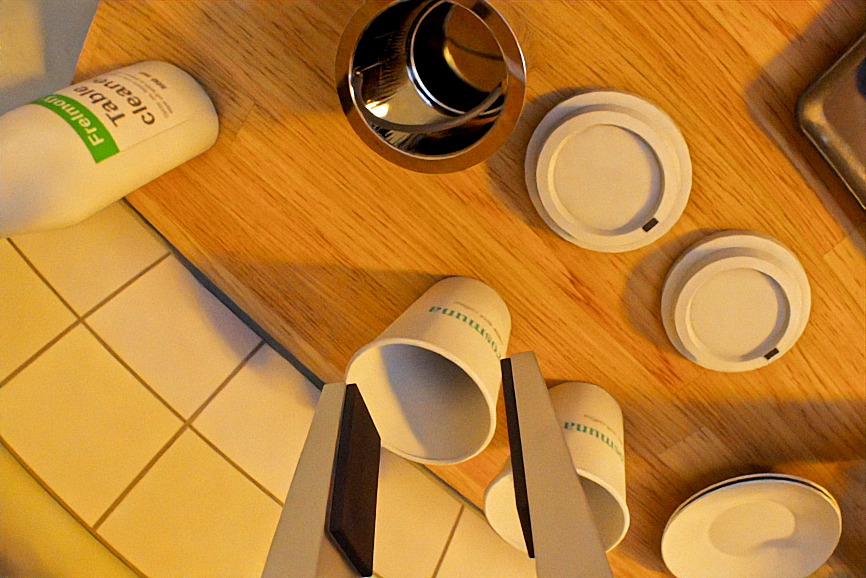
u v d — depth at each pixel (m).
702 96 0.289
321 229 0.397
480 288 0.370
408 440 0.349
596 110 0.295
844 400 0.338
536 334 0.385
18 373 0.313
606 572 0.073
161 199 0.429
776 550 0.397
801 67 0.265
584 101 0.302
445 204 0.362
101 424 0.334
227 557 0.335
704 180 0.309
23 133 0.260
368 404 0.347
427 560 0.424
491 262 0.371
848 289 0.307
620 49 0.291
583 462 0.317
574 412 0.358
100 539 0.291
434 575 0.418
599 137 0.303
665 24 0.278
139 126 0.317
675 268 0.328
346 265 0.404
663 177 0.299
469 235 0.367
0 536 0.255
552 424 0.097
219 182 0.405
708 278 0.317
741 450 0.379
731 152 0.297
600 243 0.326
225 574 0.327
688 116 0.296
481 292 0.366
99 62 0.390
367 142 0.280
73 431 0.319
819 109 0.267
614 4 0.282
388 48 0.298
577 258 0.353
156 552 0.308
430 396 0.376
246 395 0.419
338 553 0.092
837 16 0.246
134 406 0.357
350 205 0.382
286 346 0.456
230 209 0.413
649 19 0.280
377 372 0.357
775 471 0.378
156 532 0.316
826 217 0.294
